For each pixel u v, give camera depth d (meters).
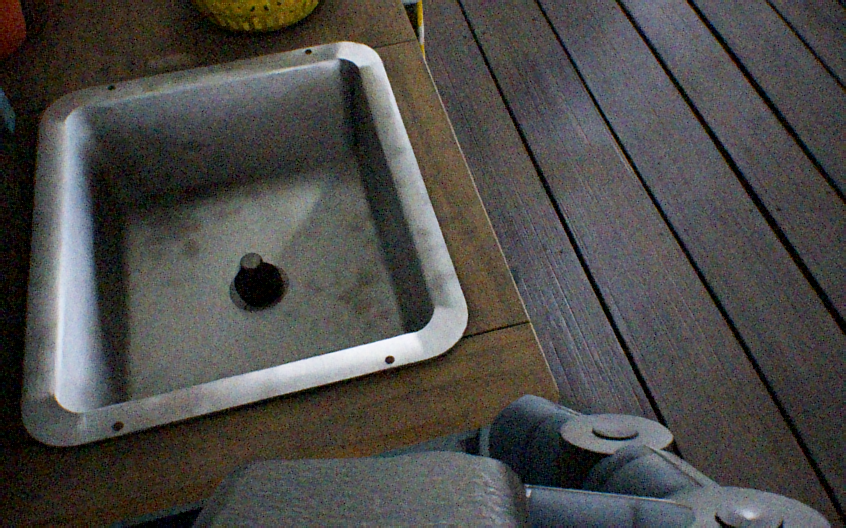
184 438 0.589
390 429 0.585
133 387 0.754
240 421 0.595
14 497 0.566
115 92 0.826
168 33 0.891
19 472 0.578
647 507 0.087
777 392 1.434
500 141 1.857
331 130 0.904
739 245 1.639
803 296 1.557
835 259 1.609
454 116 1.917
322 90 0.866
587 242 1.661
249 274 0.784
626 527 0.085
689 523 0.085
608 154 1.815
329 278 0.822
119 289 0.812
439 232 0.693
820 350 1.483
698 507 0.088
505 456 0.150
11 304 0.671
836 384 1.439
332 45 0.859
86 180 0.806
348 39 0.872
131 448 0.586
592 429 0.138
